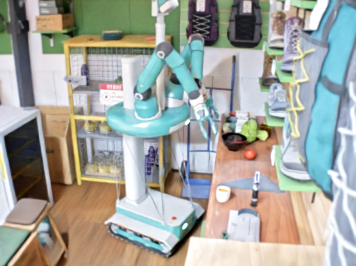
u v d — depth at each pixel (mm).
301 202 1394
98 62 3239
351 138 310
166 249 2403
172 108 2316
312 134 571
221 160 1993
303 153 609
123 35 3048
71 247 2469
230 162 1971
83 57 3192
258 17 2729
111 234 2607
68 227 2683
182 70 1837
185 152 3447
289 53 1344
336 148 541
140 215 2507
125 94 2321
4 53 3335
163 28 2092
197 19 2772
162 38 2110
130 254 2425
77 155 3118
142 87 1989
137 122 2112
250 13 2728
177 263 2349
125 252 2443
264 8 2826
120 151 3552
